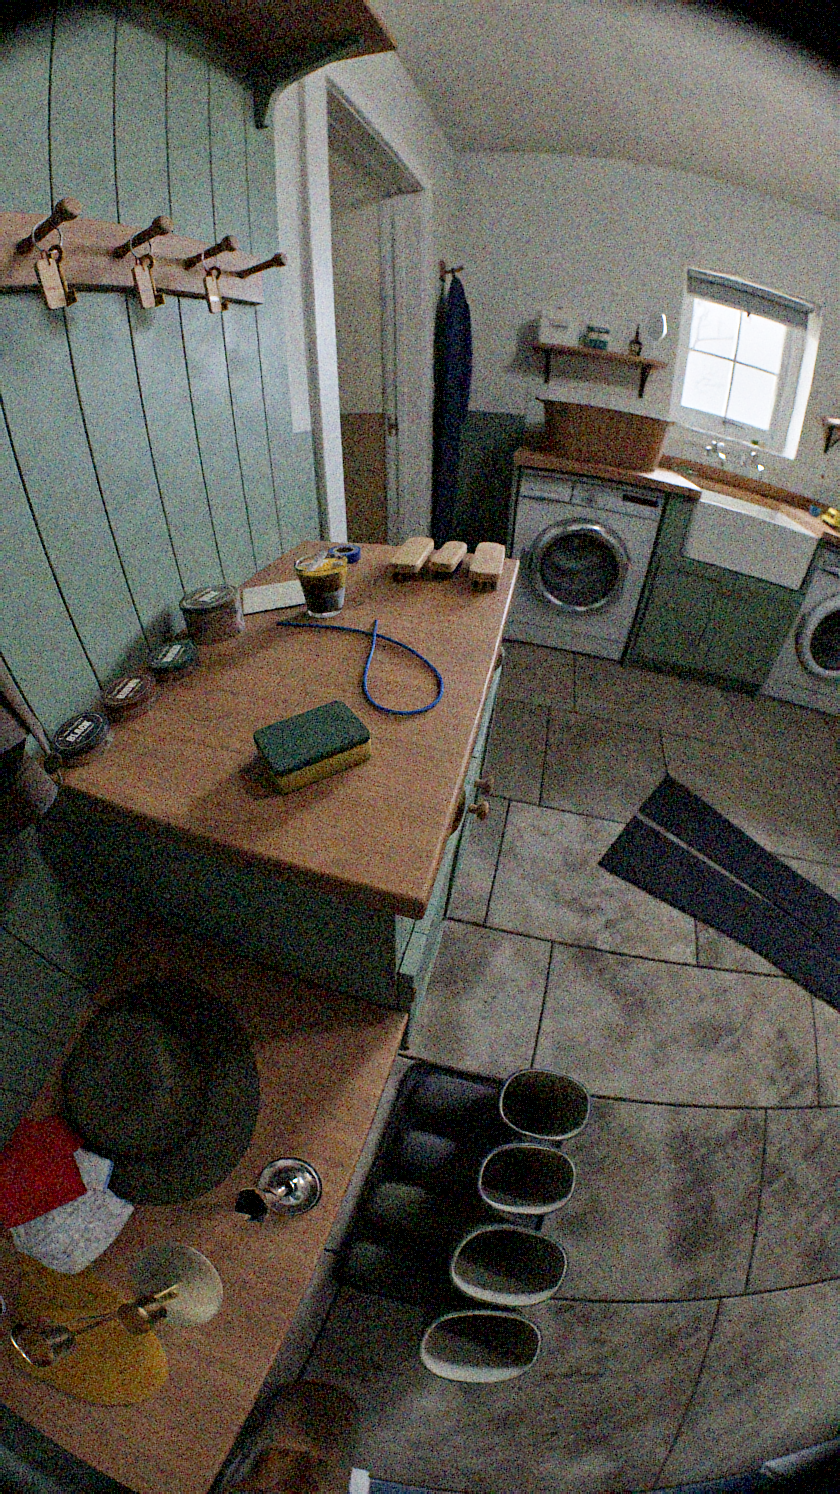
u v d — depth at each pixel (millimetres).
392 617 645
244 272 434
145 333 378
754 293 1011
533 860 1286
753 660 1712
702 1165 634
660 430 1331
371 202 911
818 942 970
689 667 1926
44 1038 471
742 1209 528
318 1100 489
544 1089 662
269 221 437
